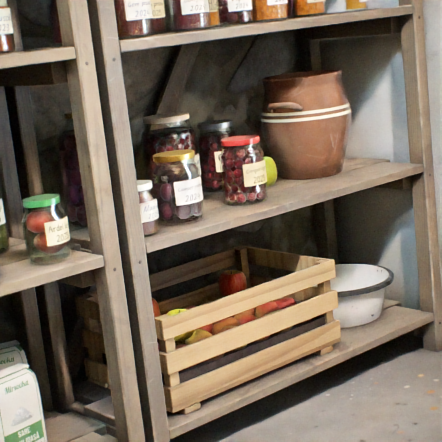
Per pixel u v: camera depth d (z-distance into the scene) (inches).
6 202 77.85
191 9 75.06
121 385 70.38
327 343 85.85
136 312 70.88
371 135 98.07
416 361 92.53
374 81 96.30
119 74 67.95
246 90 96.36
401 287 99.30
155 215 72.86
